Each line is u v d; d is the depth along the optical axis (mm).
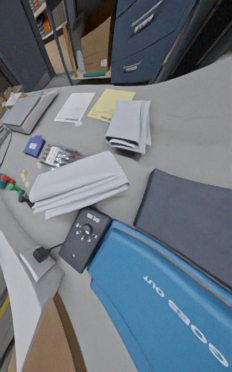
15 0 1833
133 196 271
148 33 1027
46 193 237
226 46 606
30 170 438
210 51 611
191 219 179
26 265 224
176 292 116
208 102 272
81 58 1586
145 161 284
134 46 1093
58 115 482
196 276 165
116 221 233
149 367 148
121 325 159
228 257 163
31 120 483
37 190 249
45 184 264
